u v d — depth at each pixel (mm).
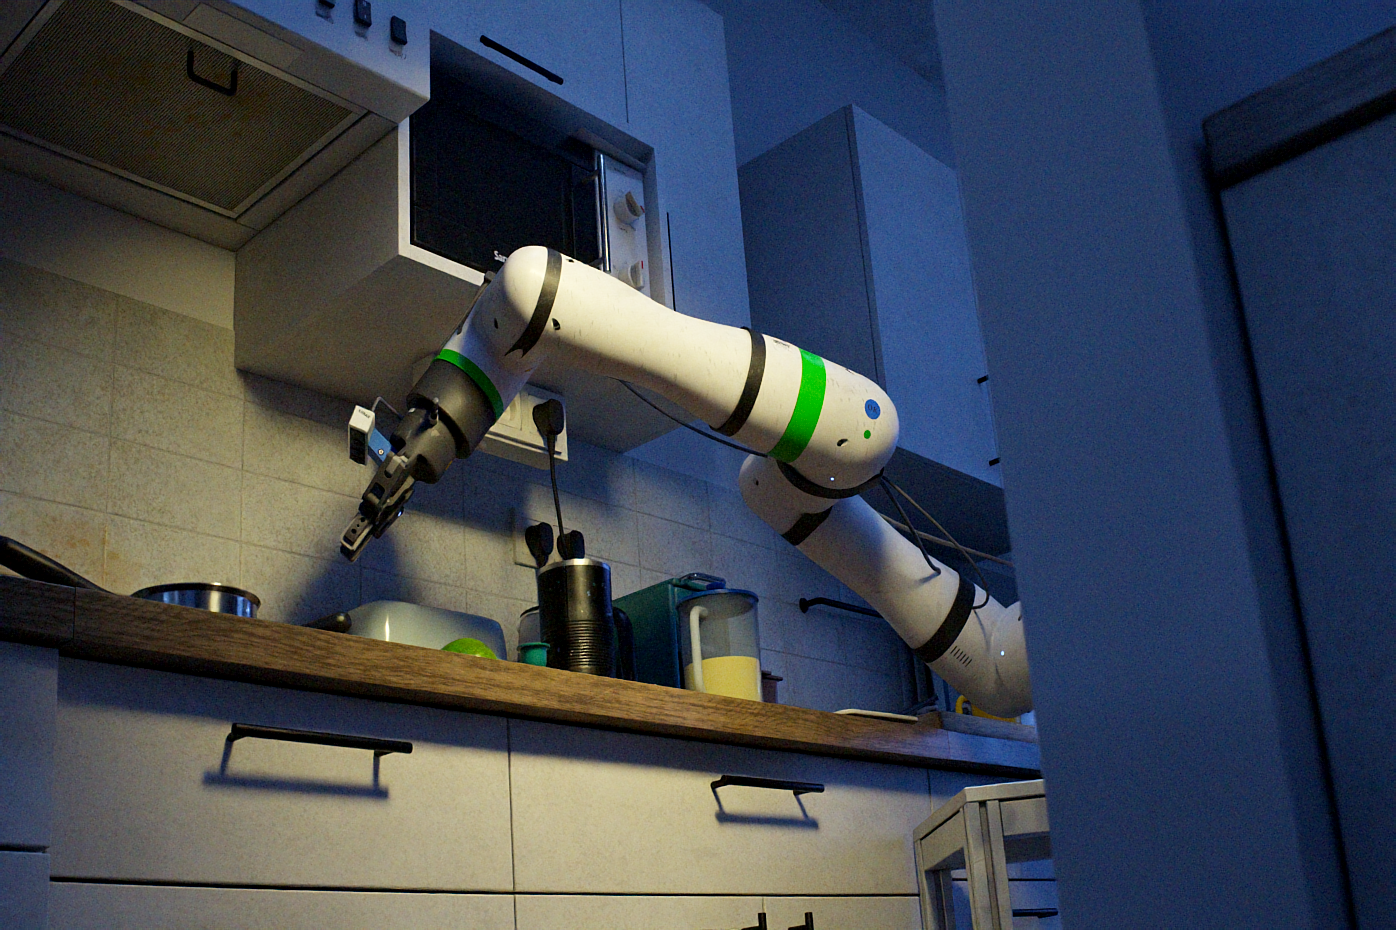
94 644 1166
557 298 1683
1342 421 440
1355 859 414
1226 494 434
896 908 1957
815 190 2990
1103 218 480
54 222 1909
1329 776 432
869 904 1915
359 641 1361
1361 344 440
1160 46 486
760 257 3062
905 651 3192
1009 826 1684
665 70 2494
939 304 3028
